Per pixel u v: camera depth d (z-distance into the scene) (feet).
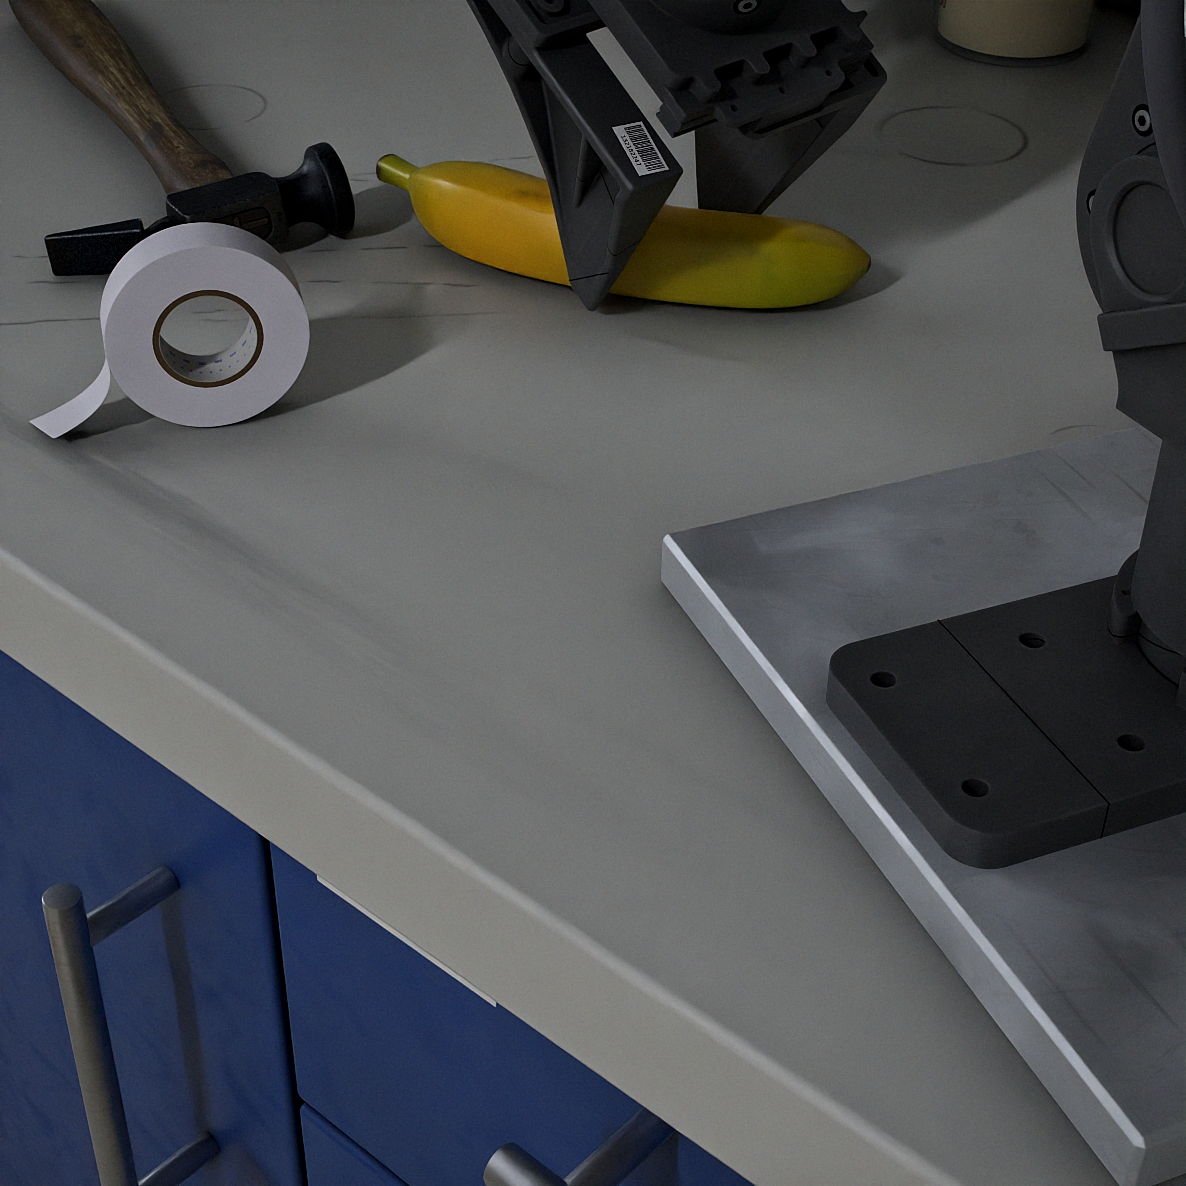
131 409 1.969
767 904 1.428
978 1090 1.294
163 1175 2.266
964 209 2.362
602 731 1.581
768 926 1.411
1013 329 2.125
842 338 2.104
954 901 1.359
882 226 2.322
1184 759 1.430
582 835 1.484
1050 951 1.321
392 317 2.129
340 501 1.842
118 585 1.731
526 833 1.485
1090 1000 1.287
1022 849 1.382
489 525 1.813
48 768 2.159
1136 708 1.476
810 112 1.978
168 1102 2.358
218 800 1.686
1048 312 2.157
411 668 1.643
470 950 1.507
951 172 2.446
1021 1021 1.299
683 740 1.573
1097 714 1.470
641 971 1.375
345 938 1.858
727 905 1.427
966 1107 1.283
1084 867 1.386
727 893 1.437
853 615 1.620
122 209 2.334
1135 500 1.762
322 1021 1.972
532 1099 1.751
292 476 1.875
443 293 2.175
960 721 1.461
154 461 1.893
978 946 1.332
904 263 2.246
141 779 2.009
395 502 1.841
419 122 2.550
